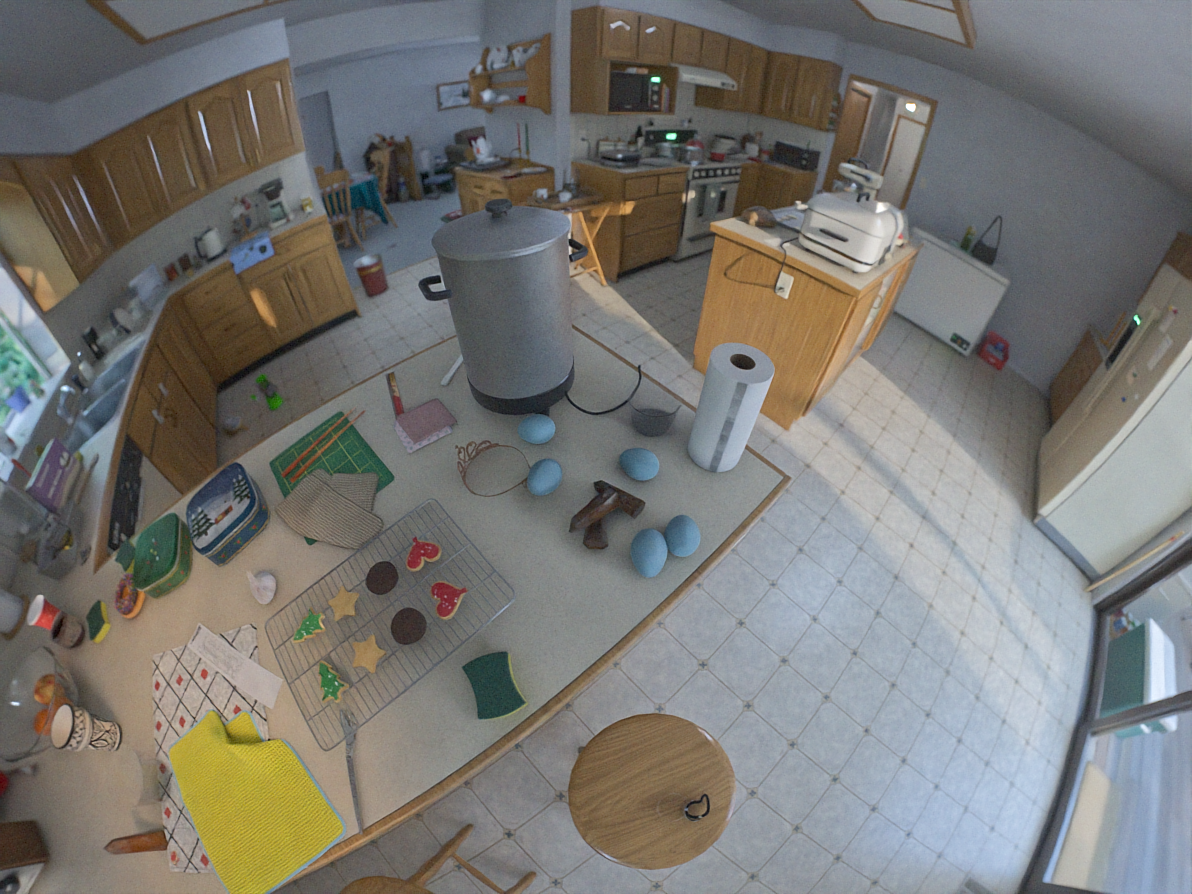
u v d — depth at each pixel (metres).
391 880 0.418
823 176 3.453
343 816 0.333
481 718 0.447
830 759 1.075
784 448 2.042
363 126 4.264
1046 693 1.058
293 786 0.339
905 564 1.596
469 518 0.679
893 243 1.537
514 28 2.049
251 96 1.290
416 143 4.516
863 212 1.321
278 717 0.406
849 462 1.997
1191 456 0.700
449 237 0.542
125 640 0.378
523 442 0.800
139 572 0.433
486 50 2.335
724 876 0.820
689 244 3.370
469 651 0.530
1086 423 1.460
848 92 2.713
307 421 0.813
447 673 0.504
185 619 0.460
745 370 0.617
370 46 1.765
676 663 1.336
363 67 3.583
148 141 0.912
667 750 0.666
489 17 2.102
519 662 0.526
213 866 0.190
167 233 1.503
